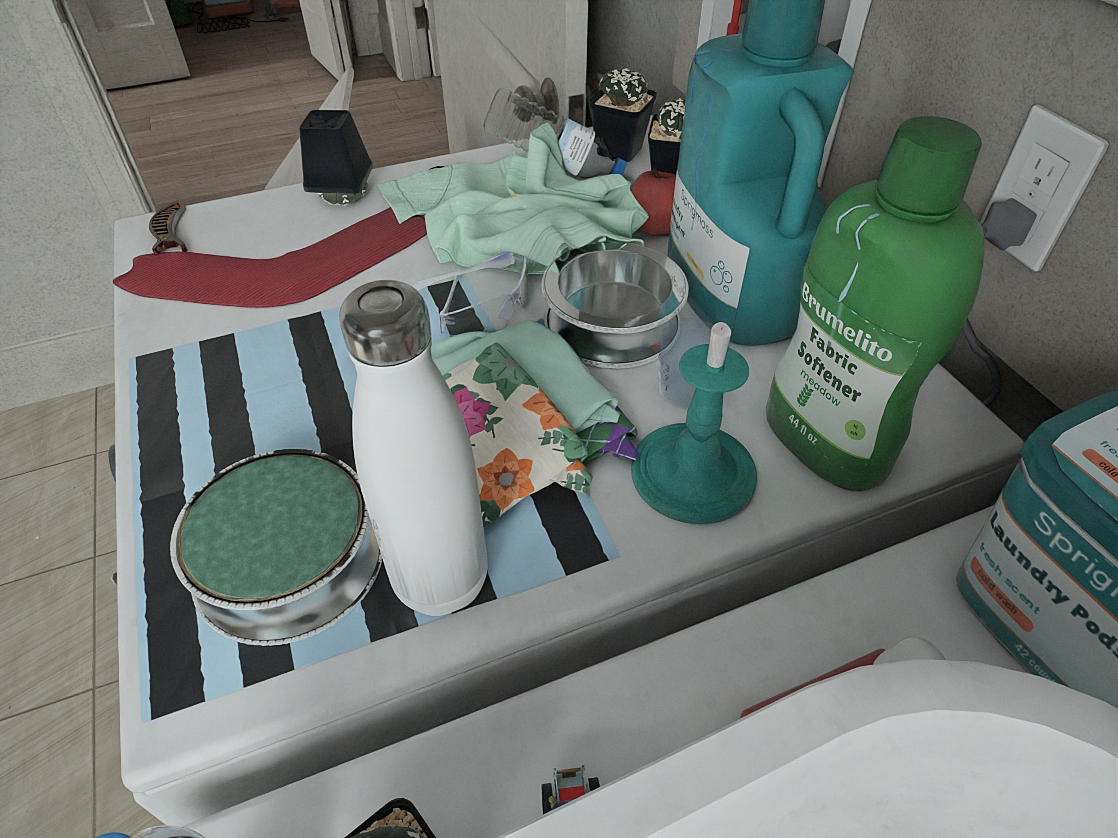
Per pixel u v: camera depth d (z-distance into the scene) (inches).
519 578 21.94
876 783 10.26
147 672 19.93
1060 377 25.19
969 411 26.62
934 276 18.31
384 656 20.32
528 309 30.42
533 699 19.53
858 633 20.81
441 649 20.46
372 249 32.96
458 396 25.54
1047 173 23.30
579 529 23.11
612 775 18.25
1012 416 32.37
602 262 30.21
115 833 11.00
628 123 36.74
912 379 20.80
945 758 9.94
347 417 26.26
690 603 23.46
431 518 17.41
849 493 24.12
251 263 32.28
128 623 20.93
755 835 9.87
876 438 22.37
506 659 21.25
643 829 8.47
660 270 29.27
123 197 70.22
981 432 25.94
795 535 23.18
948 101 26.24
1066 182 22.86
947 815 10.60
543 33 46.66
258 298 30.65
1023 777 9.77
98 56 129.16
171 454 25.11
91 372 80.97
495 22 54.50
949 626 20.95
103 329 78.32
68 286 74.32
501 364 25.79
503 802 17.82
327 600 20.67
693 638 20.70
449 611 20.57
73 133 64.88
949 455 25.22
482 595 21.54
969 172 17.72
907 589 21.75
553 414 24.55
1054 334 24.95
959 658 20.30
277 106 129.41
